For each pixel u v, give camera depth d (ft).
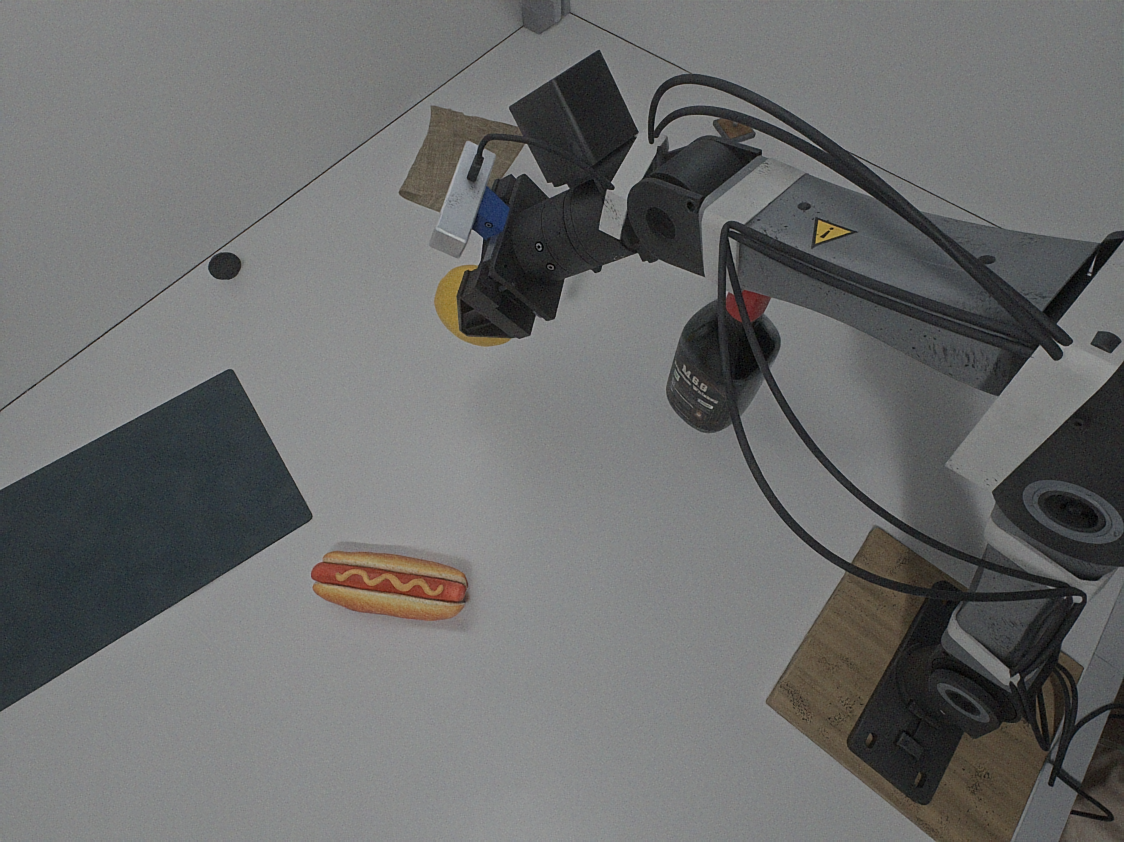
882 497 2.169
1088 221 2.461
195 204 2.469
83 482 2.195
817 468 2.218
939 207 2.758
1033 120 2.335
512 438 2.274
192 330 2.488
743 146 1.163
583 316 2.510
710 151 1.182
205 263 2.637
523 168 2.874
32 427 2.302
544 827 1.748
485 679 1.917
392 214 2.754
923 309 0.879
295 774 1.808
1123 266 0.766
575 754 1.827
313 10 2.389
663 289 2.567
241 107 2.388
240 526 2.123
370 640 1.969
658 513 2.148
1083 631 1.972
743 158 1.173
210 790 1.791
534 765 1.815
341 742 1.843
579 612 2.004
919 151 2.696
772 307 2.525
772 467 2.220
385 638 1.971
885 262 0.921
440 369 2.404
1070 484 0.847
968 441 0.921
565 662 1.938
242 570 2.068
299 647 1.961
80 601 2.015
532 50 3.248
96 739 1.850
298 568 2.070
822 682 1.858
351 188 2.824
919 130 2.632
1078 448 0.801
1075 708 1.723
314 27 2.432
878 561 2.016
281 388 2.370
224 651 1.956
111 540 2.103
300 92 2.545
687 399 2.132
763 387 2.363
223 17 2.154
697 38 3.000
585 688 1.905
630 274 2.602
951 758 1.744
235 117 2.392
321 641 1.968
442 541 2.108
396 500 2.172
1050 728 1.802
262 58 2.342
